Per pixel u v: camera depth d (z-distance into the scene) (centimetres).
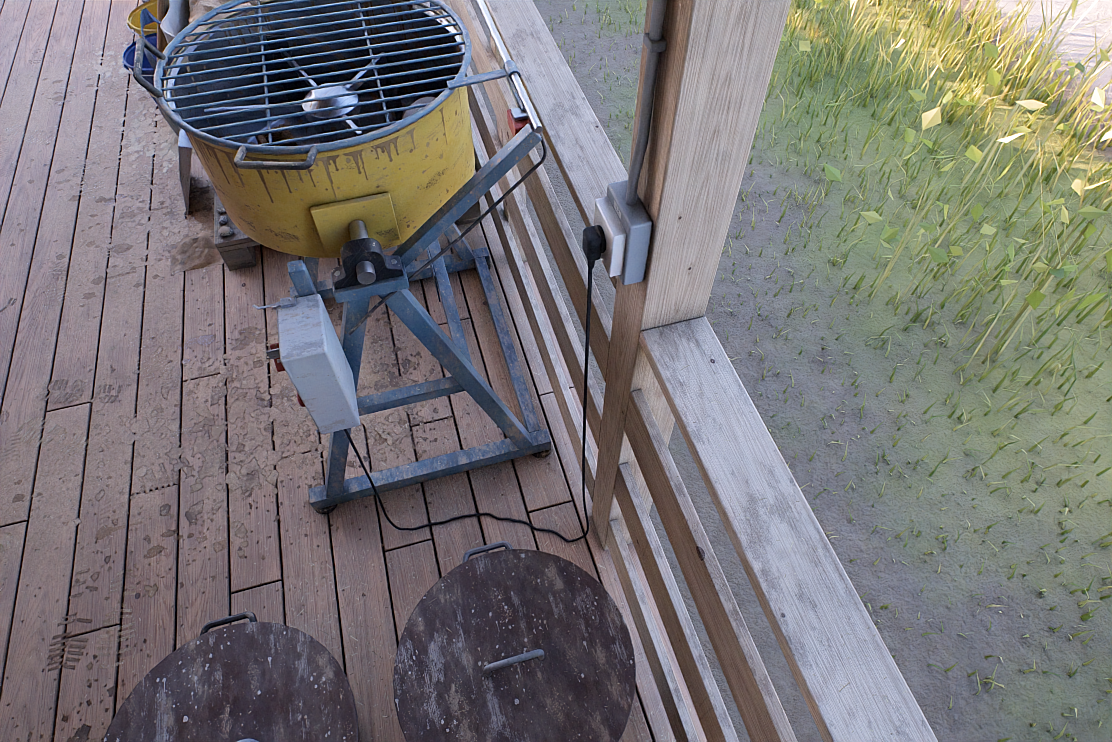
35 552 199.7
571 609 156.3
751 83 81.4
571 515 206.1
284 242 147.1
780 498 97.6
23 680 179.6
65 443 220.7
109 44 358.3
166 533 202.8
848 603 89.0
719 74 79.1
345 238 143.1
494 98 200.7
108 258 269.6
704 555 111.8
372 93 183.3
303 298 132.2
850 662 84.8
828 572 91.4
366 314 142.6
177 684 147.3
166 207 285.6
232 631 153.6
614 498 170.3
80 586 193.9
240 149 124.0
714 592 109.3
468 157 158.0
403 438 221.5
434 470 206.5
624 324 123.6
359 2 156.0
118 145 309.7
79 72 343.6
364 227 140.1
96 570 196.6
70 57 351.5
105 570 196.6
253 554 199.2
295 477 213.6
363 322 146.8
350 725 142.6
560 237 158.2
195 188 292.5
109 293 258.0
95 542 201.2
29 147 308.9
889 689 83.1
